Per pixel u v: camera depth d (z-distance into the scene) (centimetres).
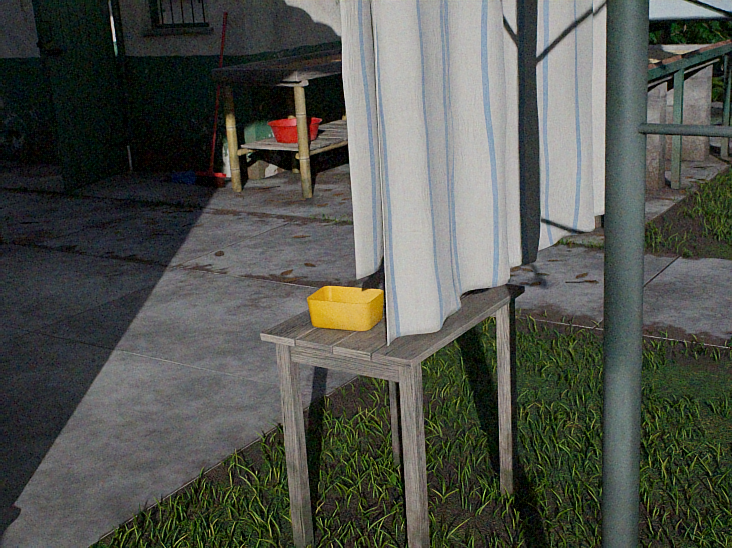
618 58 141.9
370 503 286.3
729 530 261.7
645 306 434.3
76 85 760.5
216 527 278.8
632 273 150.5
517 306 444.5
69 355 418.9
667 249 517.2
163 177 799.9
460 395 355.3
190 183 767.8
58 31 737.2
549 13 242.6
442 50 196.5
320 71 681.2
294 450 255.0
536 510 277.1
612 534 164.0
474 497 285.5
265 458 311.7
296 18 783.4
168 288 503.9
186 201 704.6
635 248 149.5
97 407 364.5
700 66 683.2
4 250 600.9
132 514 288.4
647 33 141.6
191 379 385.0
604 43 271.9
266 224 624.6
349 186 720.5
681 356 377.6
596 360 374.8
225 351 412.2
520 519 266.8
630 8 139.3
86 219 670.0
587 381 360.4
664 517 266.1
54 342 435.8
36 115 891.7
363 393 362.1
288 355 247.2
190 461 318.4
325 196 692.4
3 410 367.1
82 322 459.9
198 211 672.7
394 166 190.9
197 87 776.7
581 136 257.0
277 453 320.3
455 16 208.4
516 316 424.7
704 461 298.2
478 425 331.0
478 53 211.8
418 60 187.0
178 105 793.1
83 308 480.5
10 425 353.8
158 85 799.1
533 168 237.5
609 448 160.1
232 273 523.1
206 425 343.8
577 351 388.8
